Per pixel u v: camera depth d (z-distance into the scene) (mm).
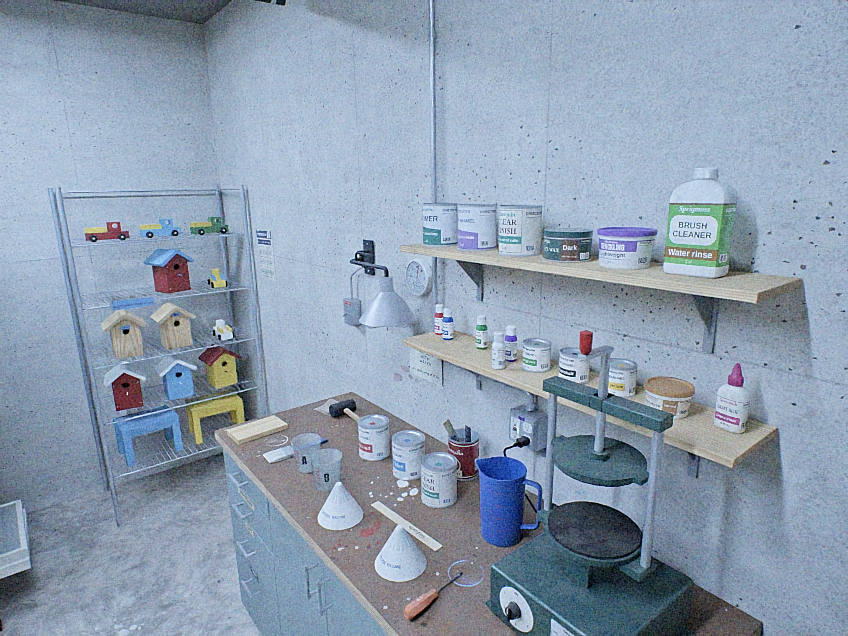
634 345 1273
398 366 2116
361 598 1244
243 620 2317
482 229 1433
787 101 951
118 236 2809
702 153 1079
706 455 969
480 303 1676
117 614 2362
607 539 1052
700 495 1204
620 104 1200
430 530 1457
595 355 959
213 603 2415
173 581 2555
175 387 3155
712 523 1193
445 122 1665
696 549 1234
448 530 1455
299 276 2715
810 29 908
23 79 2745
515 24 1391
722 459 947
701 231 977
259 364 3309
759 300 865
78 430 3203
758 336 1053
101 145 3006
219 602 2420
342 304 2400
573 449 1077
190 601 2429
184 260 3090
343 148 2170
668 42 1095
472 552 1367
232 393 3247
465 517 1511
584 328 1379
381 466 1794
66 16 2805
